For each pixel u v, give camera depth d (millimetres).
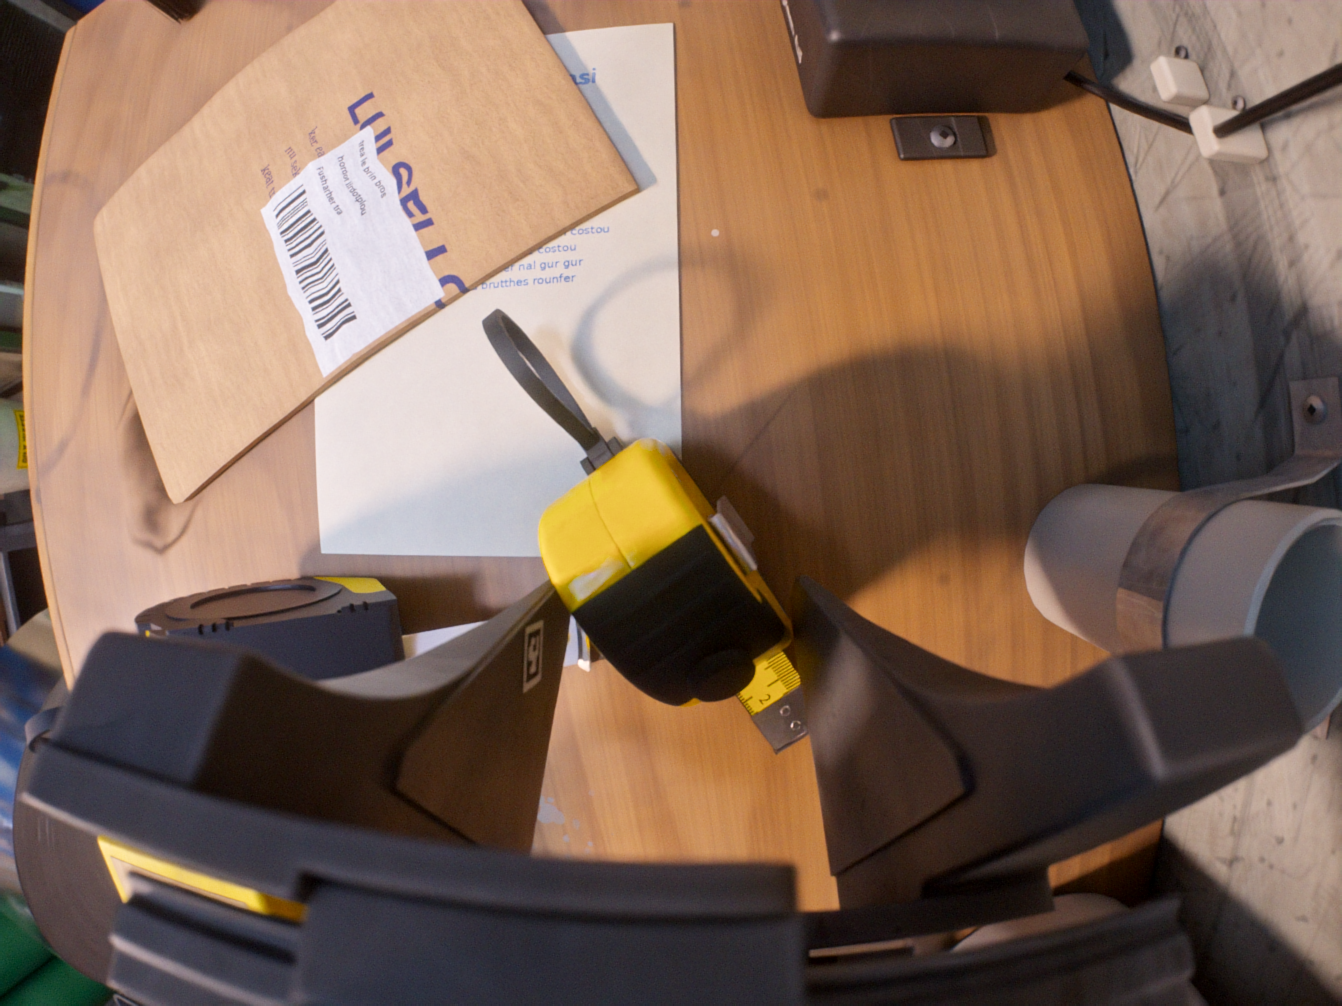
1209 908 147
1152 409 172
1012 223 172
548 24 176
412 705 67
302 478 193
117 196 185
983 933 182
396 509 190
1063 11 122
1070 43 124
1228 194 126
